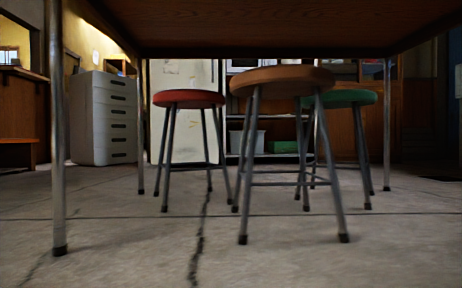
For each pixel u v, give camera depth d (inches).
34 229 27.61
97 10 28.10
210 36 39.30
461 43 99.98
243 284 17.02
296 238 24.66
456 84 73.00
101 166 88.41
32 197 42.66
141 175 44.45
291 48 44.77
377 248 22.34
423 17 33.50
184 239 24.61
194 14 32.25
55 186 21.13
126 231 26.83
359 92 35.10
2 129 82.77
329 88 26.62
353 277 17.77
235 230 26.89
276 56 44.72
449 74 105.23
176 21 34.15
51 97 21.04
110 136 90.82
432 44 107.46
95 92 85.62
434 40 106.62
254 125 24.52
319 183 24.21
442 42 105.95
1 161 76.70
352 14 32.54
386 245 22.97
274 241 23.99
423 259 20.29
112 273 18.52
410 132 106.01
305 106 42.26
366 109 91.53
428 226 27.68
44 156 102.75
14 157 76.77
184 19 33.59
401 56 91.12
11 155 76.74
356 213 32.53
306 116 87.48
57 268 19.32
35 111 97.85
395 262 19.84
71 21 122.62
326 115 91.21
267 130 106.42
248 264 19.72
